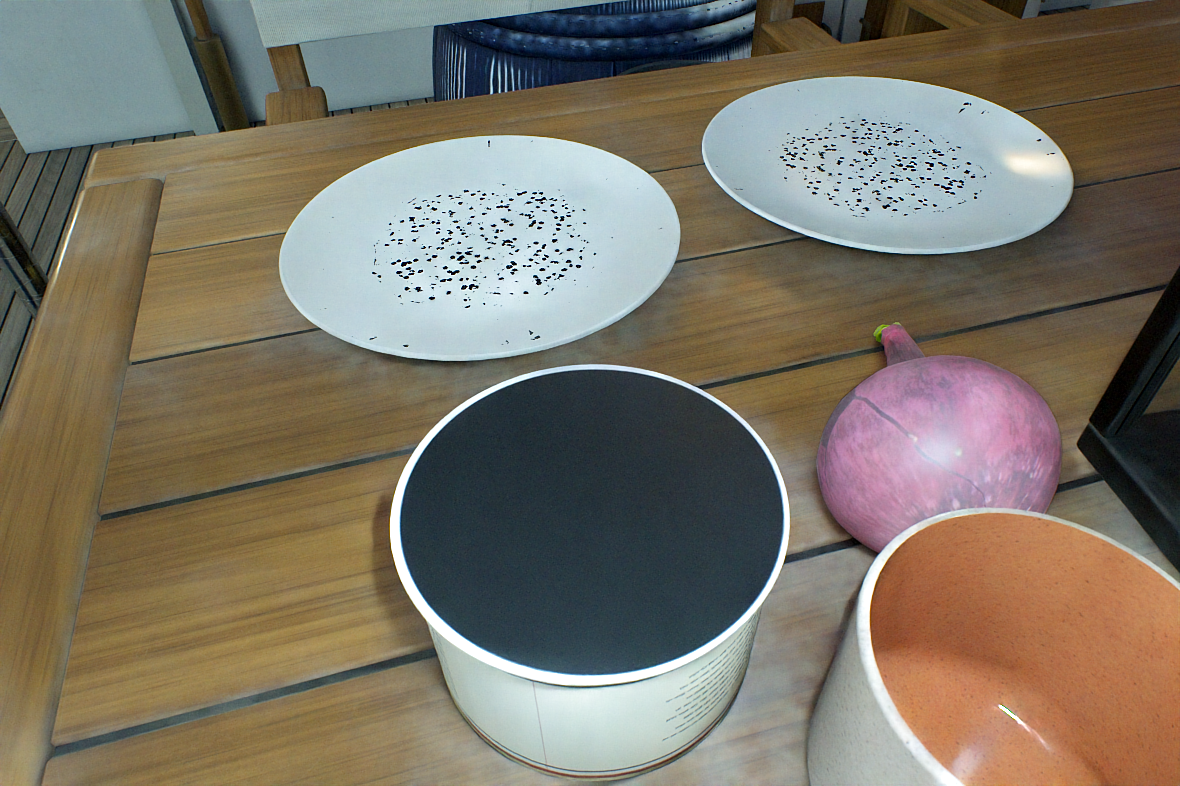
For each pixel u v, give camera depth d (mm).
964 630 236
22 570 286
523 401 248
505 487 223
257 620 271
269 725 245
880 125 492
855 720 178
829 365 354
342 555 289
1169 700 190
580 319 356
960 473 232
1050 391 339
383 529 296
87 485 315
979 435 232
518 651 188
